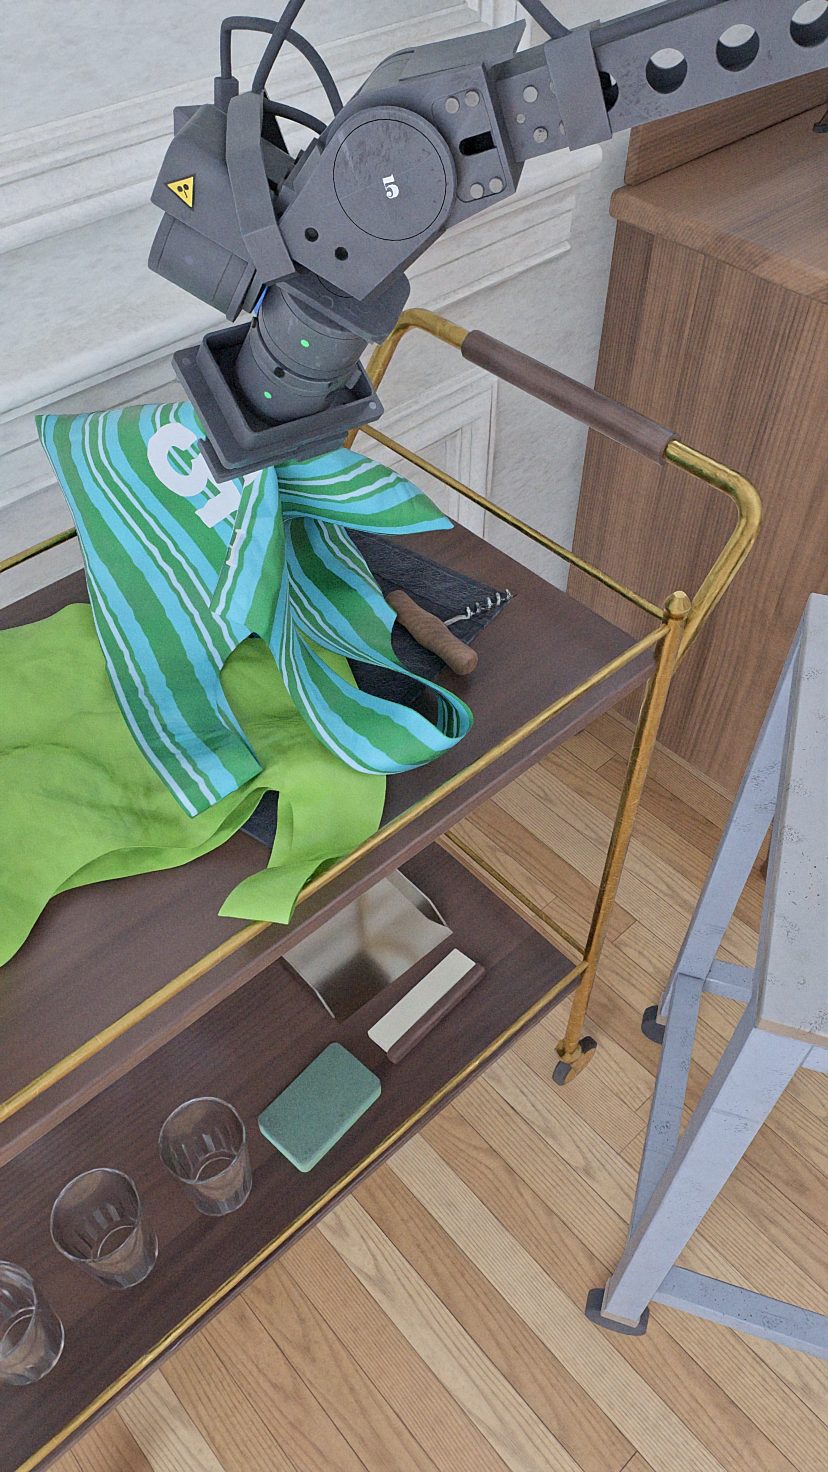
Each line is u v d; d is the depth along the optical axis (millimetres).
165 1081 1114
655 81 446
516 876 1636
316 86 850
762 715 1417
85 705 778
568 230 1165
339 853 680
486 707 783
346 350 526
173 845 688
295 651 723
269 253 471
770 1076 678
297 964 1201
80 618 822
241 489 710
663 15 393
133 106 772
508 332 1209
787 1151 1356
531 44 997
